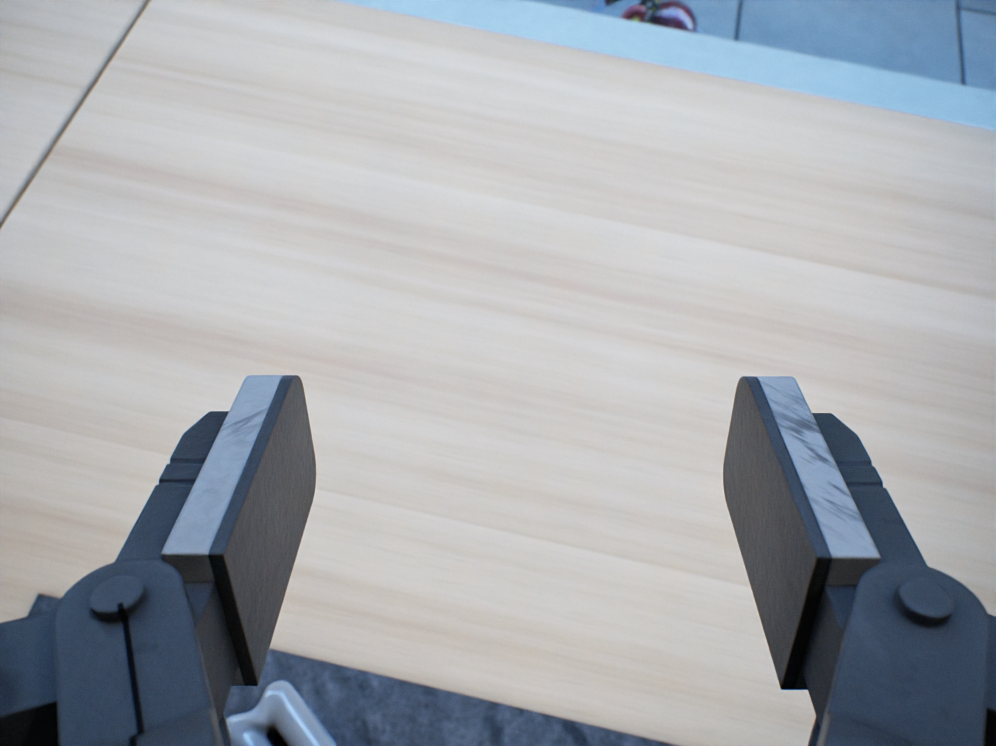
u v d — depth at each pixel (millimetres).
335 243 402
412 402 364
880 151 454
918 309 404
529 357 378
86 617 82
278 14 477
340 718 299
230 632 97
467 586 327
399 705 302
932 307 405
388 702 302
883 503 102
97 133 427
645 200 427
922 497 357
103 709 74
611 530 341
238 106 441
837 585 91
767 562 107
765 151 449
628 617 325
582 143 443
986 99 626
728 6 1360
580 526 341
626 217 421
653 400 371
